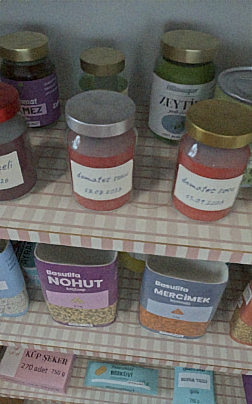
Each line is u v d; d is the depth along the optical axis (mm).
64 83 575
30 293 671
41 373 834
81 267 492
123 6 484
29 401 1160
